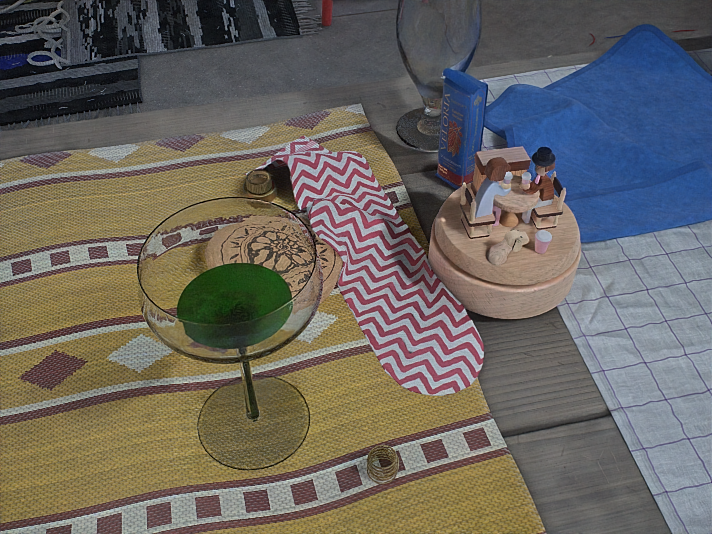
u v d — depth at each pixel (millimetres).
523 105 879
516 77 928
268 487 592
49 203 790
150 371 659
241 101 901
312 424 626
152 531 570
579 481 597
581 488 594
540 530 567
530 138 835
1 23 2355
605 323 693
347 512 579
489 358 670
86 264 737
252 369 660
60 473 599
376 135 861
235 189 802
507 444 618
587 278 726
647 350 674
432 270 701
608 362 666
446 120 761
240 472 600
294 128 862
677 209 778
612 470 603
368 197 786
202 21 2361
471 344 669
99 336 683
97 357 669
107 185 806
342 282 717
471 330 675
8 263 738
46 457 608
